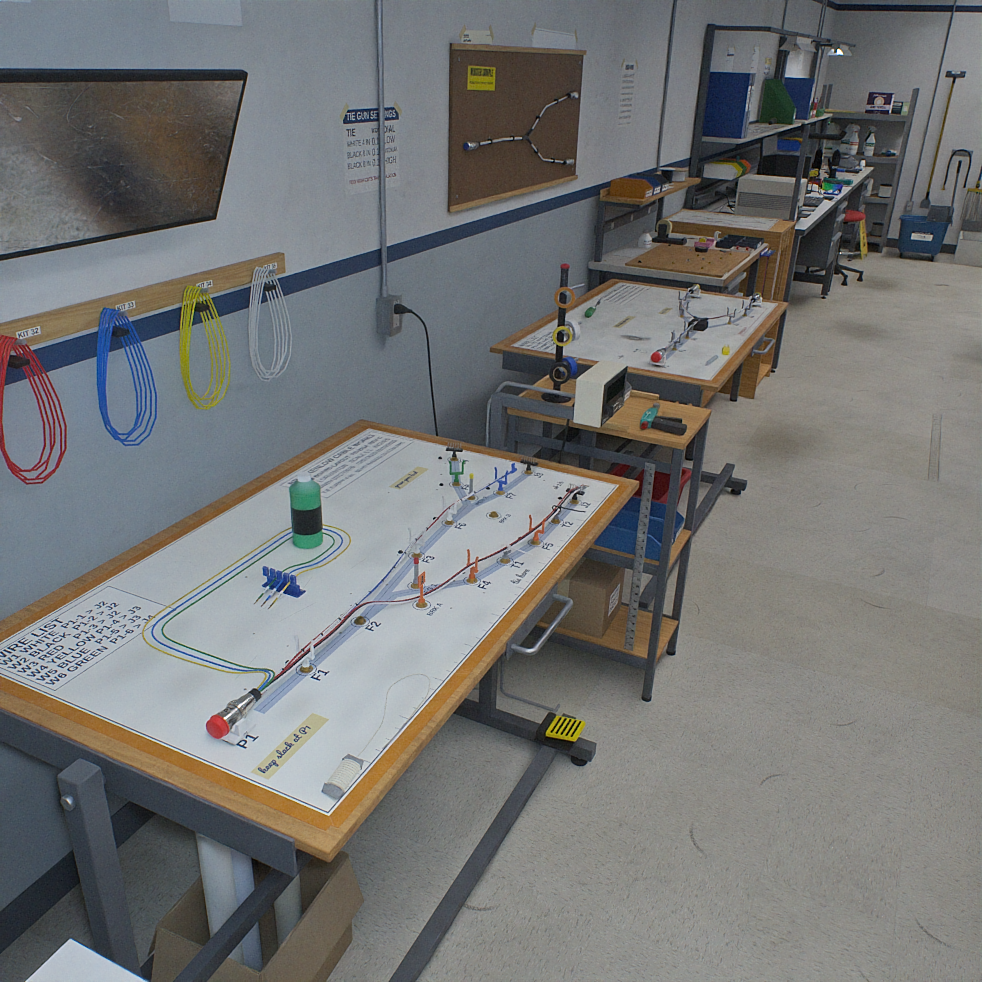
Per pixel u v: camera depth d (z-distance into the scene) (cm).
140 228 178.9
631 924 206.9
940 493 423.3
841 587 343.8
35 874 199.6
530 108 336.2
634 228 485.3
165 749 124.5
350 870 189.2
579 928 205.4
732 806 240.7
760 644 308.2
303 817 114.4
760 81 685.9
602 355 296.4
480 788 243.4
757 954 201.1
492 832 213.0
